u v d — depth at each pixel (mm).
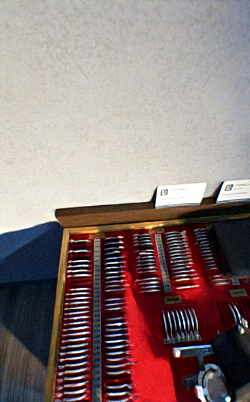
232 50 148
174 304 299
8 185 268
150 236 372
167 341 271
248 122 211
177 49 144
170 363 276
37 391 783
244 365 242
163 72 157
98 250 349
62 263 326
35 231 419
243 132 223
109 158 240
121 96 171
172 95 175
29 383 798
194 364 275
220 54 150
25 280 939
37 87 158
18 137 199
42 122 187
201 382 234
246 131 222
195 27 134
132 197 330
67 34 130
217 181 310
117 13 123
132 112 187
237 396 218
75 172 257
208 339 273
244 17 131
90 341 272
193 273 327
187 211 357
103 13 123
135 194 322
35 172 250
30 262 647
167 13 126
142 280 313
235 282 318
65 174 259
